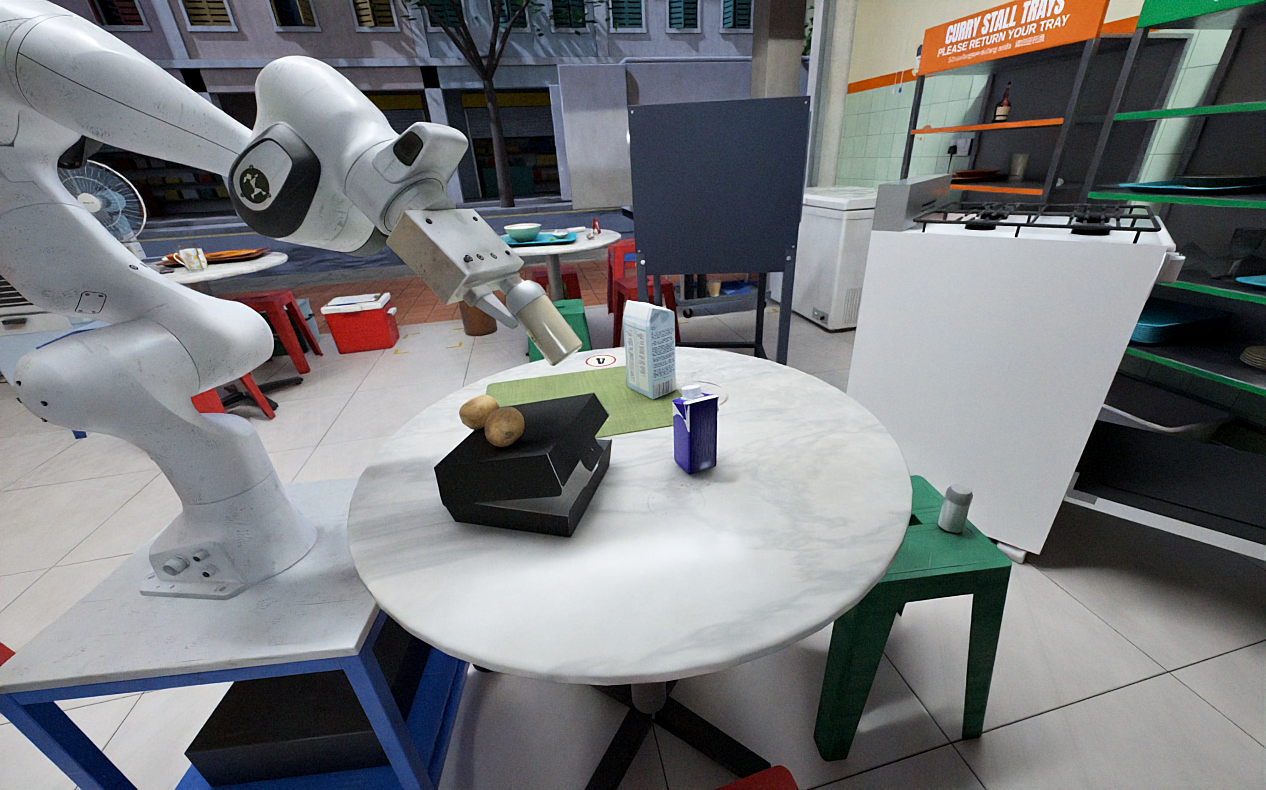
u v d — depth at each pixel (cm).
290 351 299.4
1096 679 113.5
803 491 62.5
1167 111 161.5
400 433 80.6
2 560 165.1
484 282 51.1
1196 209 192.9
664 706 105.2
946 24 236.3
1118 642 121.5
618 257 347.9
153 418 58.8
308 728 79.6
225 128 57.0
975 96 278.0
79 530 177.6
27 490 202.1
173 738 110.3
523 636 45.2
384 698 68.1
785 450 71.2
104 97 48.9
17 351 284.6
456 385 279.9
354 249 60.1
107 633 65.4
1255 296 147.8
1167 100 196.3
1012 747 101.6
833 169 406.9
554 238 268.1
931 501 102.3
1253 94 173.8
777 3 495.0
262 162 46.9
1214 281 162.3
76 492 199.4
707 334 340.5
